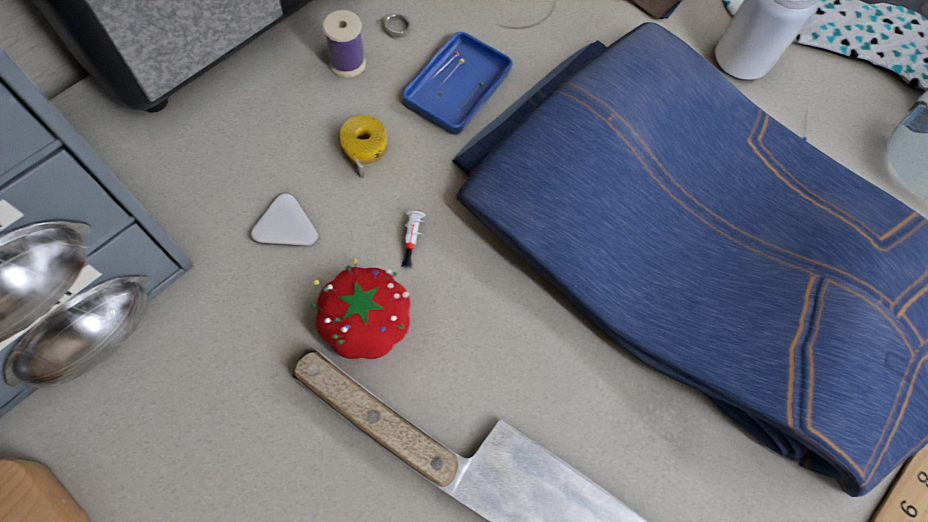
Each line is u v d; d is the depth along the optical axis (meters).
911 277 0.394
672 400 0.420
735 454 0.408
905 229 0.415
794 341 0.381
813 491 0.401
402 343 0.427
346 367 0.419
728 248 0.428
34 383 0.373
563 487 0.385
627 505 0.392
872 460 0.366
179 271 0.432
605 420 0.413
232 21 0.465
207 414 0.402
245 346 0.421
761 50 0.496
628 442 0.408
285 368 0.417
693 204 0.446
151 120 0.489
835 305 0.383
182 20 0.431
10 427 0.393
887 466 0.381
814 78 0.538
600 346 0.433
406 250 0.451
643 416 0.415
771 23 0.472
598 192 0.432
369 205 0.468
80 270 0.327
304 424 0.403
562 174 0.432
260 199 0.466
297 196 0.468
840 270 0.394
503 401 0.415
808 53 0.549
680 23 0.555
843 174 0.455
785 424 0.366
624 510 0.382
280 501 0.384
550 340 0.433
